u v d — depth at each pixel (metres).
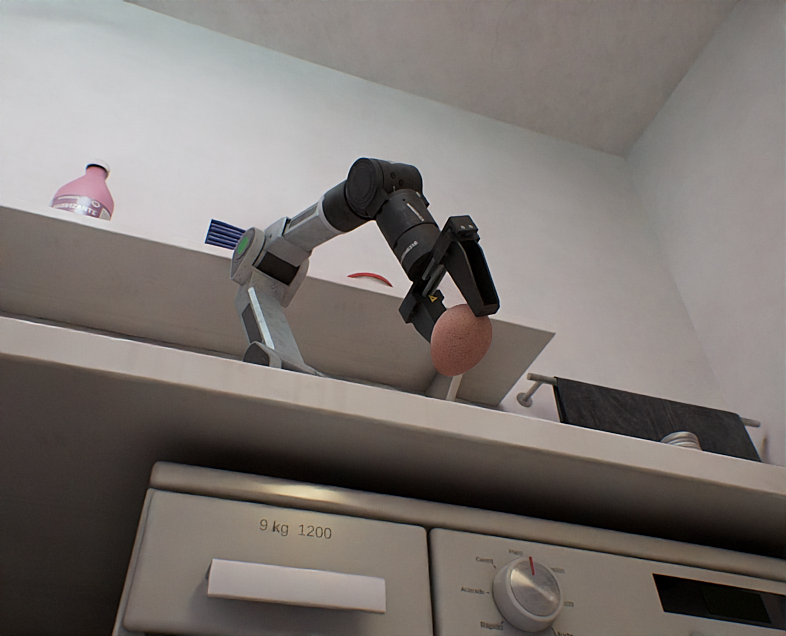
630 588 0.598
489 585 0.556
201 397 0.522
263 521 0.527
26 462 0.582
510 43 2.030
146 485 0.615
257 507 0.533
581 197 2.079
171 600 0.472
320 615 0.497
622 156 2.323
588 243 1.934
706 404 1.657
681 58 2.080
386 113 2.020
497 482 0.624
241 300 0.959
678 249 1.967
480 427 0.581
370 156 1.856
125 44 1.806
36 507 0.638
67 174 1.451
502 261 1.754
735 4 1.973
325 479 0.614
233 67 1.906
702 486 0.633
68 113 1.570
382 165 0.802
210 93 1.796
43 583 0.759
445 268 0.756
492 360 1.318
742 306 1.701
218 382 0.525
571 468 0.607
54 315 1.205
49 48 1.692
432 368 1.333
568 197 2.055
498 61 2.069
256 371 0.543
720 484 0.633
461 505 0.654
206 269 1.131
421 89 2.129
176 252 1.103
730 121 1.886
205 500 0.523
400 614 0.517
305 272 1.009
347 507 0.561
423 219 0.771
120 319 1.215
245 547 0.510
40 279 1.142
